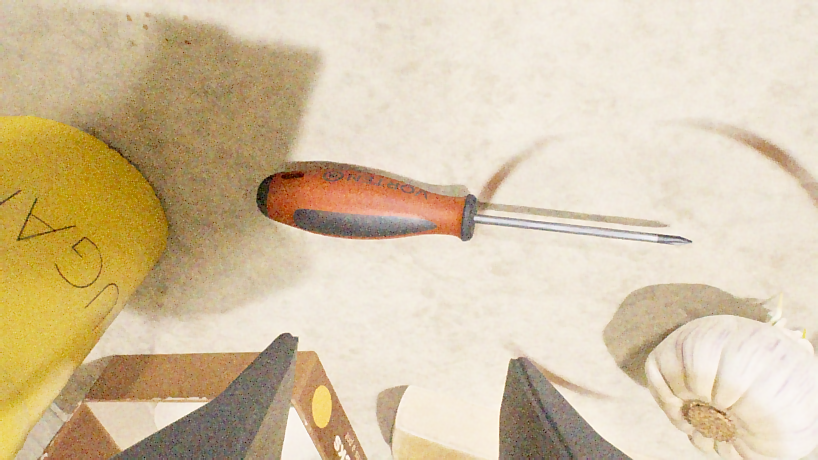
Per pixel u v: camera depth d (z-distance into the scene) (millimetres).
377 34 268
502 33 259
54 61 302
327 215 287
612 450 102
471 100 277
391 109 286
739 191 278
